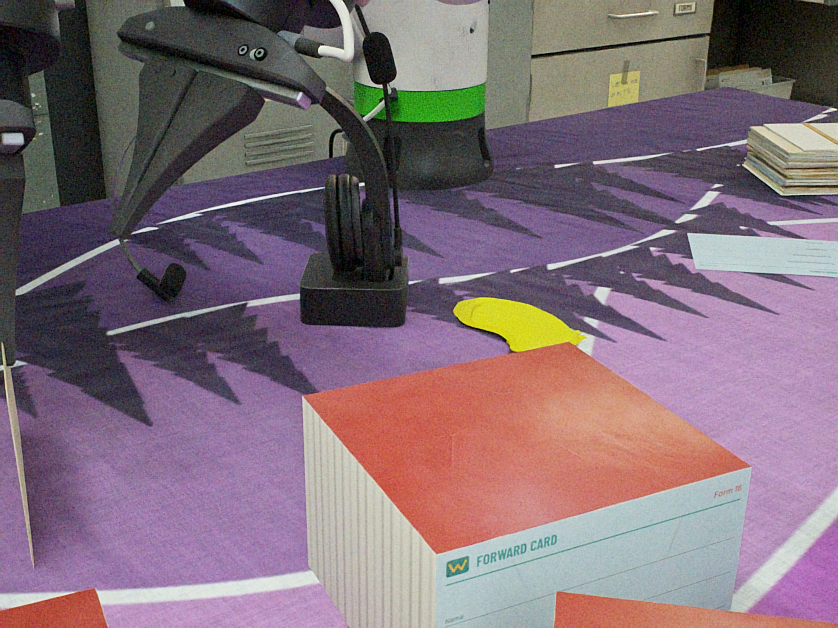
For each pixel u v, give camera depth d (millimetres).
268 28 574
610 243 956
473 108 1102
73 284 856
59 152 2121
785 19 3232
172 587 510
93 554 533
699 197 1084
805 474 608
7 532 549
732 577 459
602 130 1334
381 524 427
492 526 399
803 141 1104
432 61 1058
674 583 444
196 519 562
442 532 395
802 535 554
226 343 758
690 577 448
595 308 822
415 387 500
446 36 1052
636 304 830
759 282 875
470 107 1098
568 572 415
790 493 590
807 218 1026
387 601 435
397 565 419
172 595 505
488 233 978
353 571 467
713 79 3027
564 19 2442
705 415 670
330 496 478
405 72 1063
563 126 1350
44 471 603
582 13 2467
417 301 831
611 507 413
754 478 604
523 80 2310
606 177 1146
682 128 1347
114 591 507
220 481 595
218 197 1068
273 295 839
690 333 782
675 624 348
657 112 1426
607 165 1189
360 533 451
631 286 864
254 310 812
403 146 1090
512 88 2300
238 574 520
